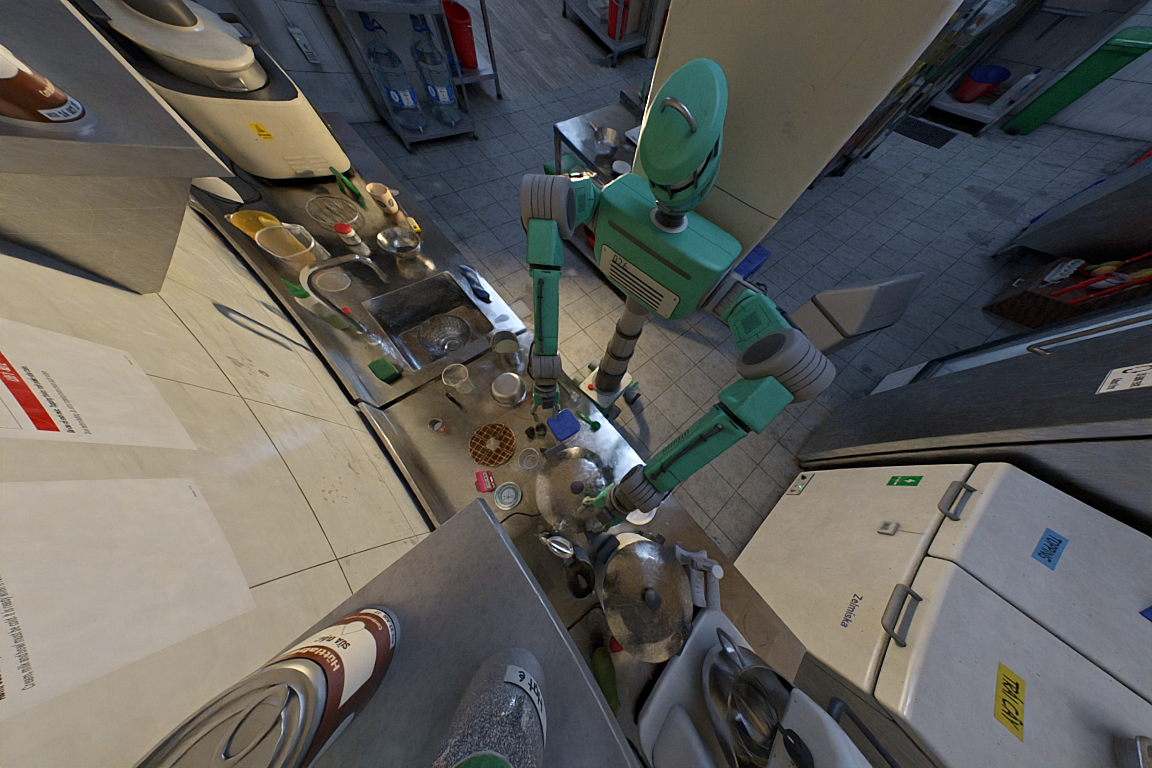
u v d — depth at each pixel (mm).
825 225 3276
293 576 420
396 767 248
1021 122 4126
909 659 898
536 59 3867
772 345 409
